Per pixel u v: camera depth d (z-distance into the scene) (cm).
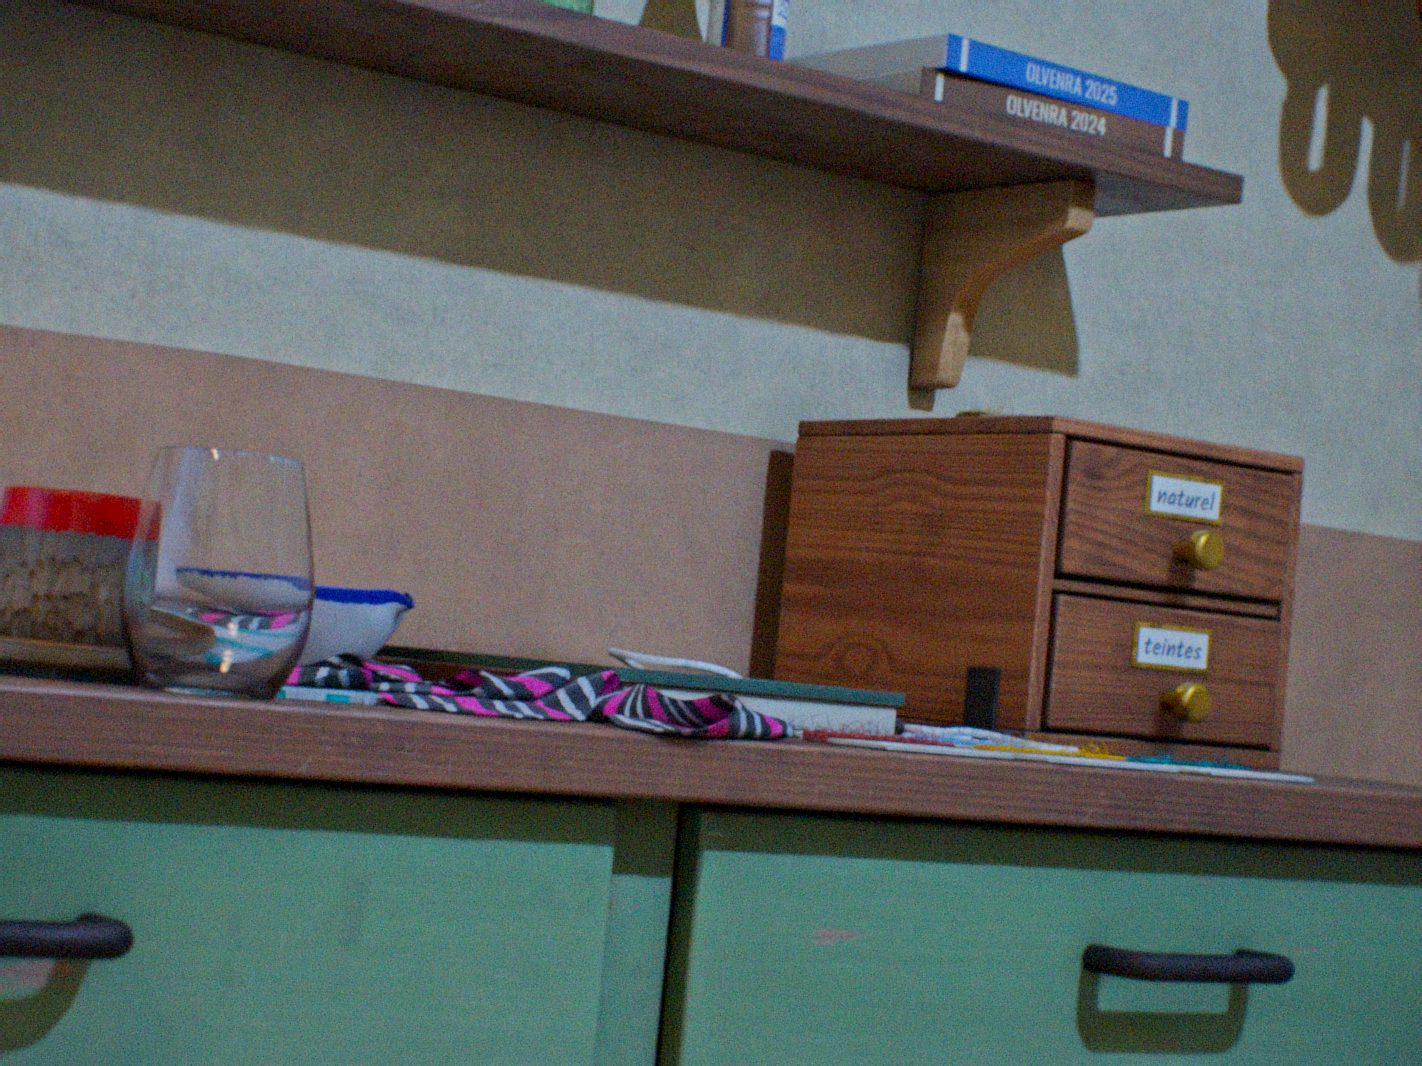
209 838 126.1
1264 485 202.3
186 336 188.9
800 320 217.5
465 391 201.0
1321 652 250.2
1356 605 252.7
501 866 134.7
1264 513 202.3
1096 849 156.1
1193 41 240.5
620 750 135.3
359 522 196.3
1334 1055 167.0
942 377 220.9
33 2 182.5
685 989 141.0
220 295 190.2
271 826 127.9
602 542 207.6
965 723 194.9
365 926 130.6
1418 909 171.0
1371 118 252.9
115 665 131.7
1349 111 251.3
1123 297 236.3
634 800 140.6
